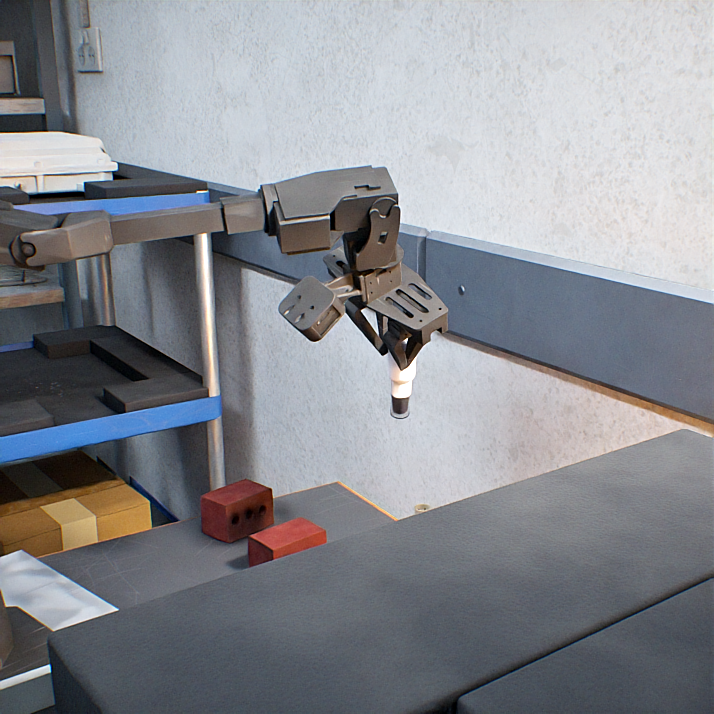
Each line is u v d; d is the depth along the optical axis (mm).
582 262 1002
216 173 1693
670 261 922
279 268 1517
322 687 287
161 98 1830
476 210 1140
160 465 2194
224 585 344
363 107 1292
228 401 1823
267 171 1541
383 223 894
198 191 1565
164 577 1149
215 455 1703
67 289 2288
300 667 297
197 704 279
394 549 370
